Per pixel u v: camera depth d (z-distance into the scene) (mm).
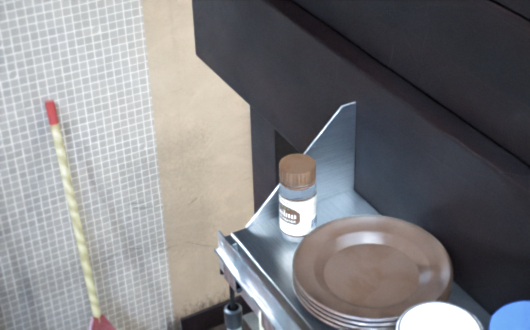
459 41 966
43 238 2732
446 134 981
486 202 948
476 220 972
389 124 1076
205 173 2941
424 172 1037
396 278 1010
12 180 2594
